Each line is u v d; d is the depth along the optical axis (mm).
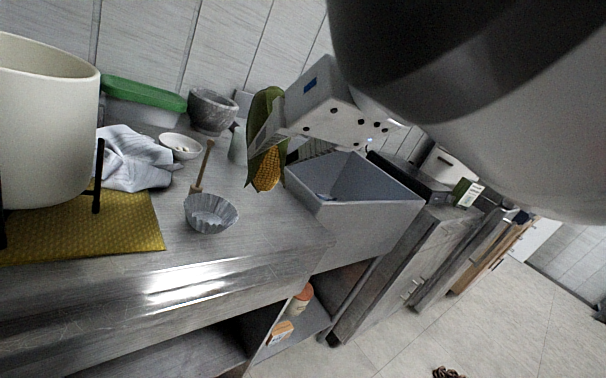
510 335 2172
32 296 246
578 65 58
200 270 360
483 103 69
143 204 400
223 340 754
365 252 946
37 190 259
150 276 315
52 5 541
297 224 543
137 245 333
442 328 1871
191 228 404
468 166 121
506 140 83
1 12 511
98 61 626
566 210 118
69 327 264
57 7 546
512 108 70
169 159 485
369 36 70
